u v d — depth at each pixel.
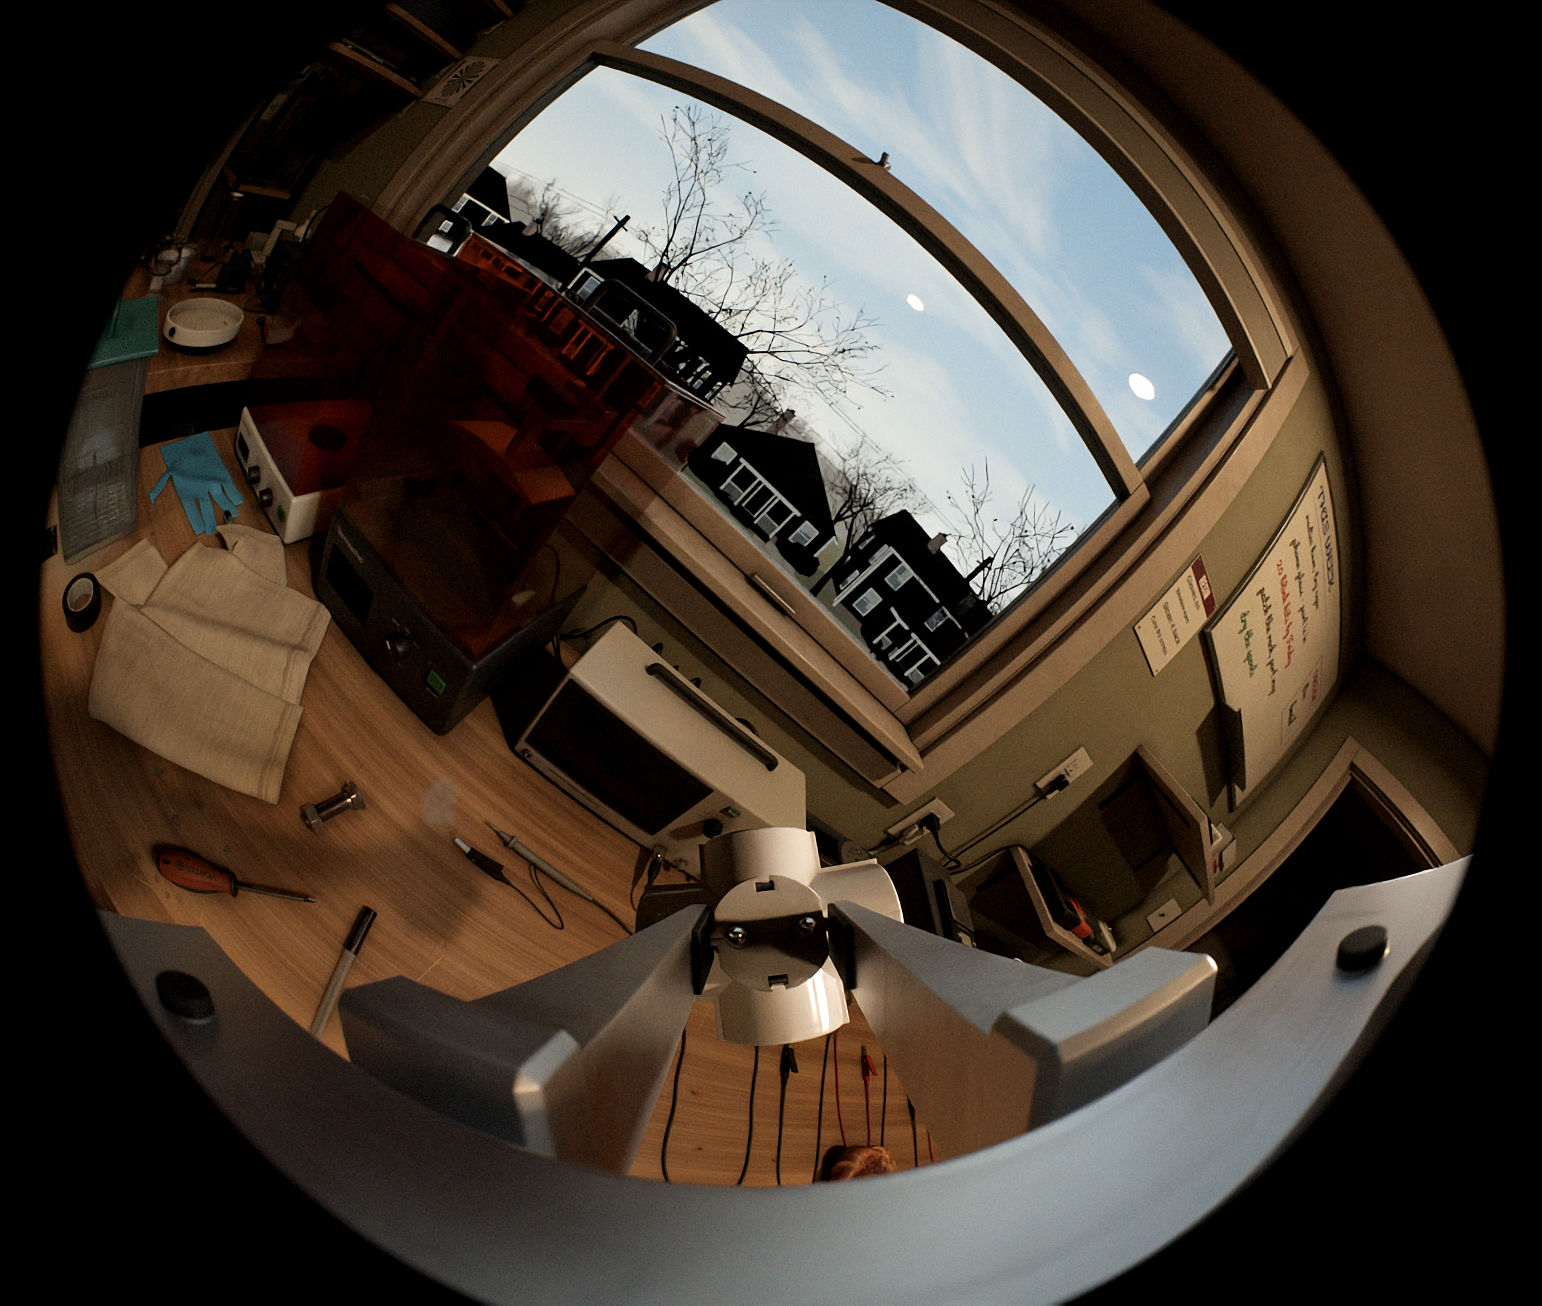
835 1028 0.103
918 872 0.596
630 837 0.452
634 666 0.436
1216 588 0.520
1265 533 0.464
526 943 0.273
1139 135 0.185
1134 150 0.208
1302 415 0.348
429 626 0.294
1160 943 0.735
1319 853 0.792
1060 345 0.448
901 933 0.075
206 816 0.100
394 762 0.288
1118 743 0.652
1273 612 0.512
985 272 0.419
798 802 0.483
